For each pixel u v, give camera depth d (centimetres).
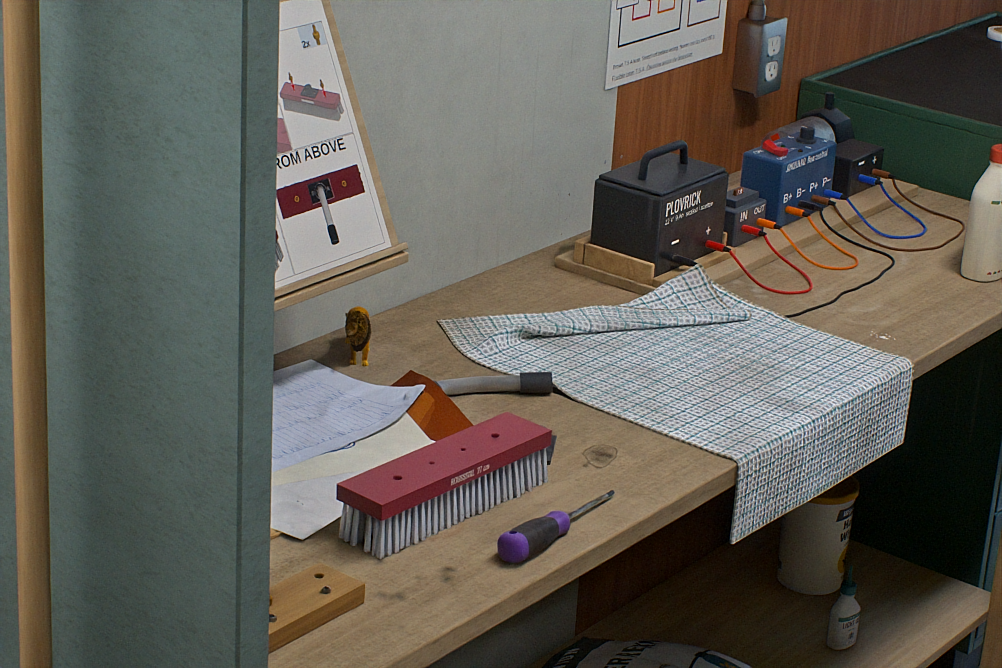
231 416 176.3
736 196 306.4
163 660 190.6
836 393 264.6
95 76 175.3
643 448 248.1
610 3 304.3
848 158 327.8
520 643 333.5
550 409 256.4
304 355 266.9
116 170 176.8
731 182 338.0
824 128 334.5
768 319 285.5
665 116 323.9
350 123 252.4
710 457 246.9
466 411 254.6
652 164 298.2
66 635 198.5
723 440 250.7
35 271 177.9
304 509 228.4
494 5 283.5
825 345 278.7
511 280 294.1
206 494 180.9
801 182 316.2
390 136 274.2
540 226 306.1
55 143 180.6
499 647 329.0
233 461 177.7
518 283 293.3
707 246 299.1
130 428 184.7
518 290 290.9
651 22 313.4
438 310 282.8
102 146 177.1
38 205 176.1
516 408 256.1
